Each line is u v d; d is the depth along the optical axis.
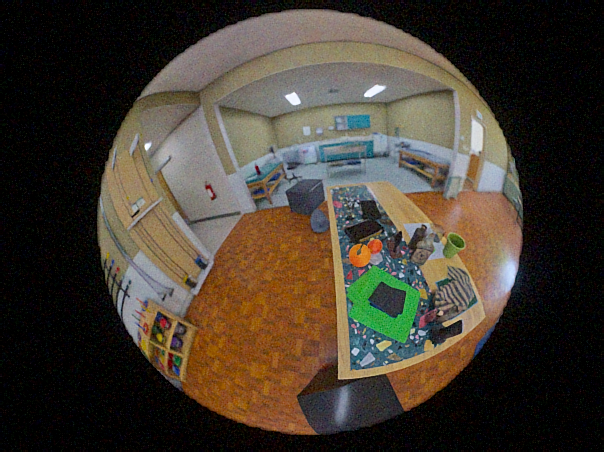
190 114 1.408
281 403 0.364
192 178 2.353
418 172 3.258
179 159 2.006
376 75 1.521
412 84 1.496
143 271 0.643
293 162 6.195
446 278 0.378
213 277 1.533
